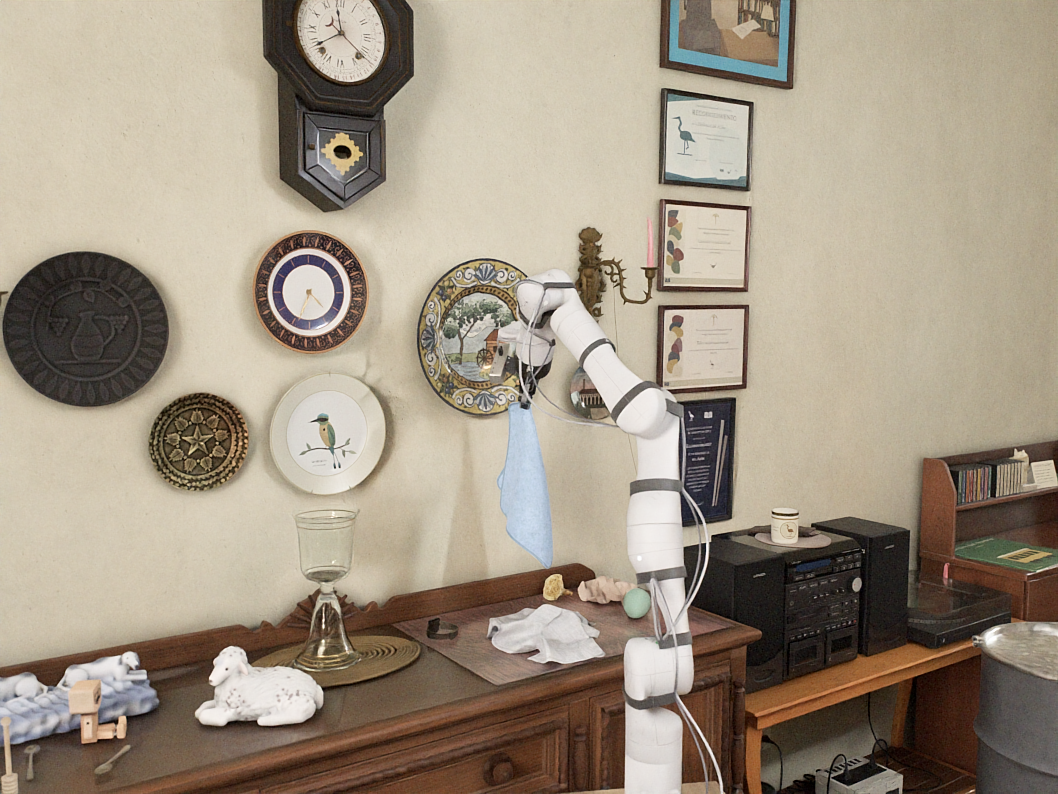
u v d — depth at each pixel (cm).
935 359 328.6
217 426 196.4
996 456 347.8
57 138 177.2
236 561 201.4
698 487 270.8
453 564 230.3
